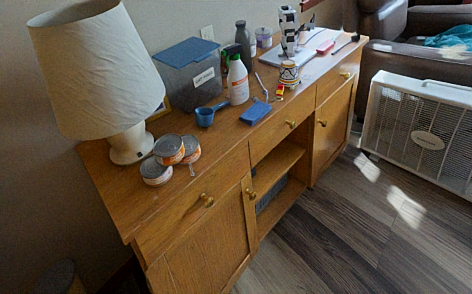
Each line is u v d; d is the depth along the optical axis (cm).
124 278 124.0
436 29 181.1
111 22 57.7
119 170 76.8
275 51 123.1
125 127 62.6
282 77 99.6
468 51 133.8
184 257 81.0
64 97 58.6
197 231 80.5
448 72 131.1
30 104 77.9
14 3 69.0
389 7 165.8
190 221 76.6
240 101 93.9
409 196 138.7
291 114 99.3
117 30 58.9
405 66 141.6
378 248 121.8
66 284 77.7
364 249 121.4
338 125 140.0
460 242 125.9
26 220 88.0
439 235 126.8
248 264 112.4
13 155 79.3
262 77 108.3
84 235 103.8
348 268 116.7
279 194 135.7
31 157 82.5
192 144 76.4
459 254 123.0
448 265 120.0
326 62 111.0
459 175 132.8
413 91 127.2
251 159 89.4
